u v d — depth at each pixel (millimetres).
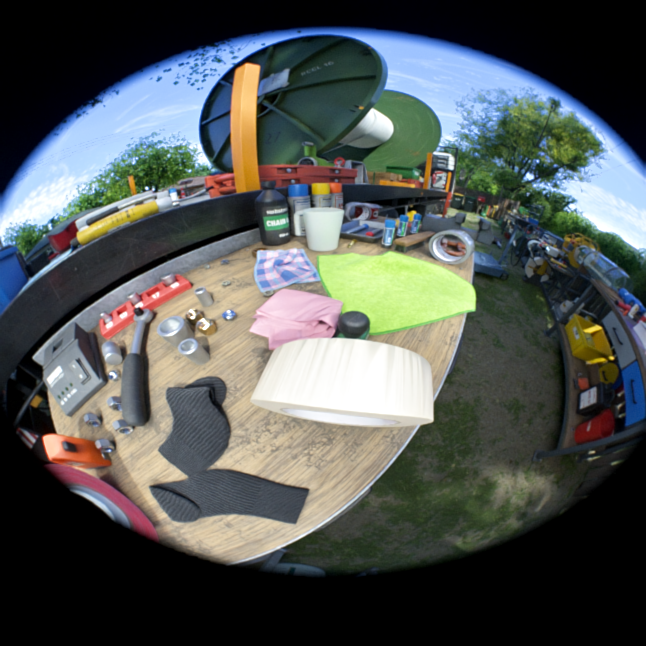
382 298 318
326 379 88
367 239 518
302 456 125
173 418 134
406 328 262
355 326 188
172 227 326
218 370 203
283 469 110
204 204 356
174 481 66
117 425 90
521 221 2720
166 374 187
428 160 1582
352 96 540
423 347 236
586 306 1127
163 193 349
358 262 389
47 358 88
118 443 80
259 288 342
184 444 112
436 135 1546
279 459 120
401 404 80
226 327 263
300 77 402
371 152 2267
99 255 211
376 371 92
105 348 168
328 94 561
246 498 71
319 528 69
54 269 125
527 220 2662
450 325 268
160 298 296
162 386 171
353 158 2491
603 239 2171
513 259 2452
